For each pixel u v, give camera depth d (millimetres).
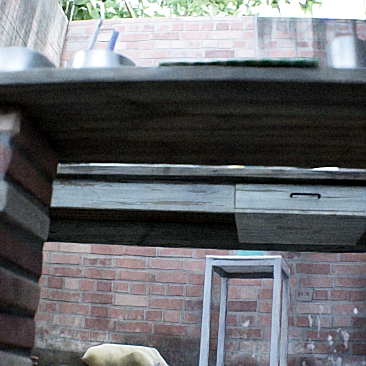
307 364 3463
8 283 911
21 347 976
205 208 2001
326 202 1950
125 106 941
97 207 2054
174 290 3733
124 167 2039
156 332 3654
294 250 2492
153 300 3729
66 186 2097
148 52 4376
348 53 887
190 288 3725
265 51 4253
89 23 4554
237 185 2012
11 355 928
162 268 3793
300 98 870
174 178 2035
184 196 2025
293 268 3683
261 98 881
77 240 2635
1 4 3354
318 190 1968
